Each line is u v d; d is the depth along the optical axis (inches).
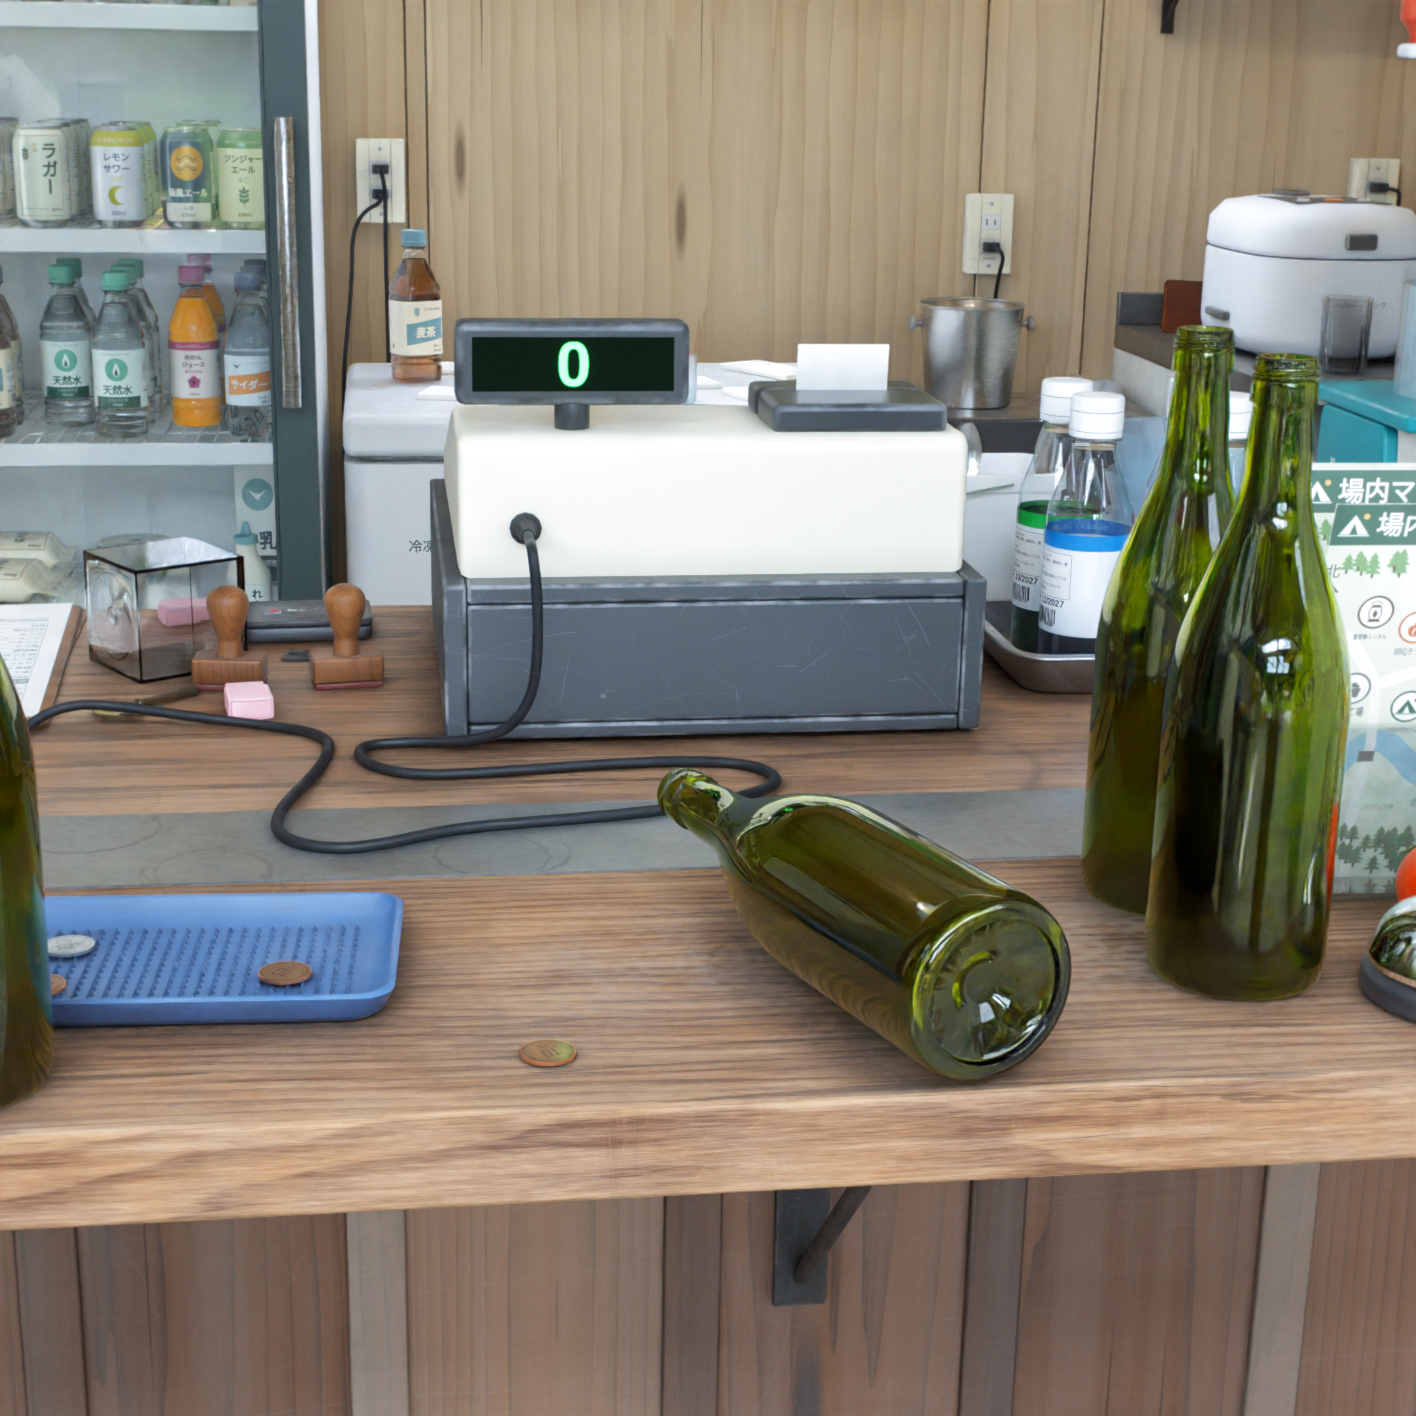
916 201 137.67
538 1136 35.29
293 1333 48.21
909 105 135.99
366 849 46.14
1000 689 59.32
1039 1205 49.90
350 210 133.15
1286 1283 51.09
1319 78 139.01
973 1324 50.23
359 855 46.07
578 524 53.19
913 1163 36.35
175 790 50.08
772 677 54.10
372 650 58.72
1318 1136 37.27
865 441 53.70
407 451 114.53
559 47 132.22
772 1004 39.26
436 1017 38.47
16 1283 46.98
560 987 39.80
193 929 41.65
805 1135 35.94
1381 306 122.41
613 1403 49.78
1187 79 137.89
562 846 46.81
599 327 52.66
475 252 134.85
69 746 53.04
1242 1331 51.58
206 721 54.53
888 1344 50.36
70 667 59.68
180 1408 48.33
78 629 63.53
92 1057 36.71
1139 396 137.04
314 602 64.41
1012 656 59.31
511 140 133.32
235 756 52.53
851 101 135.44
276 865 45.42
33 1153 34.19
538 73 132.47
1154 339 134.18
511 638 52.93
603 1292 48.97
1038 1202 49.87
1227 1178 50.38
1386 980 39.44
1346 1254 51.38
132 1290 47.40
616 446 52.85
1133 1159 36.90
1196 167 139.50
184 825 47.62
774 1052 37.38
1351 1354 52.17
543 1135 35.30
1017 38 135.77
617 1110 35.38
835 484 53.79
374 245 133.91
